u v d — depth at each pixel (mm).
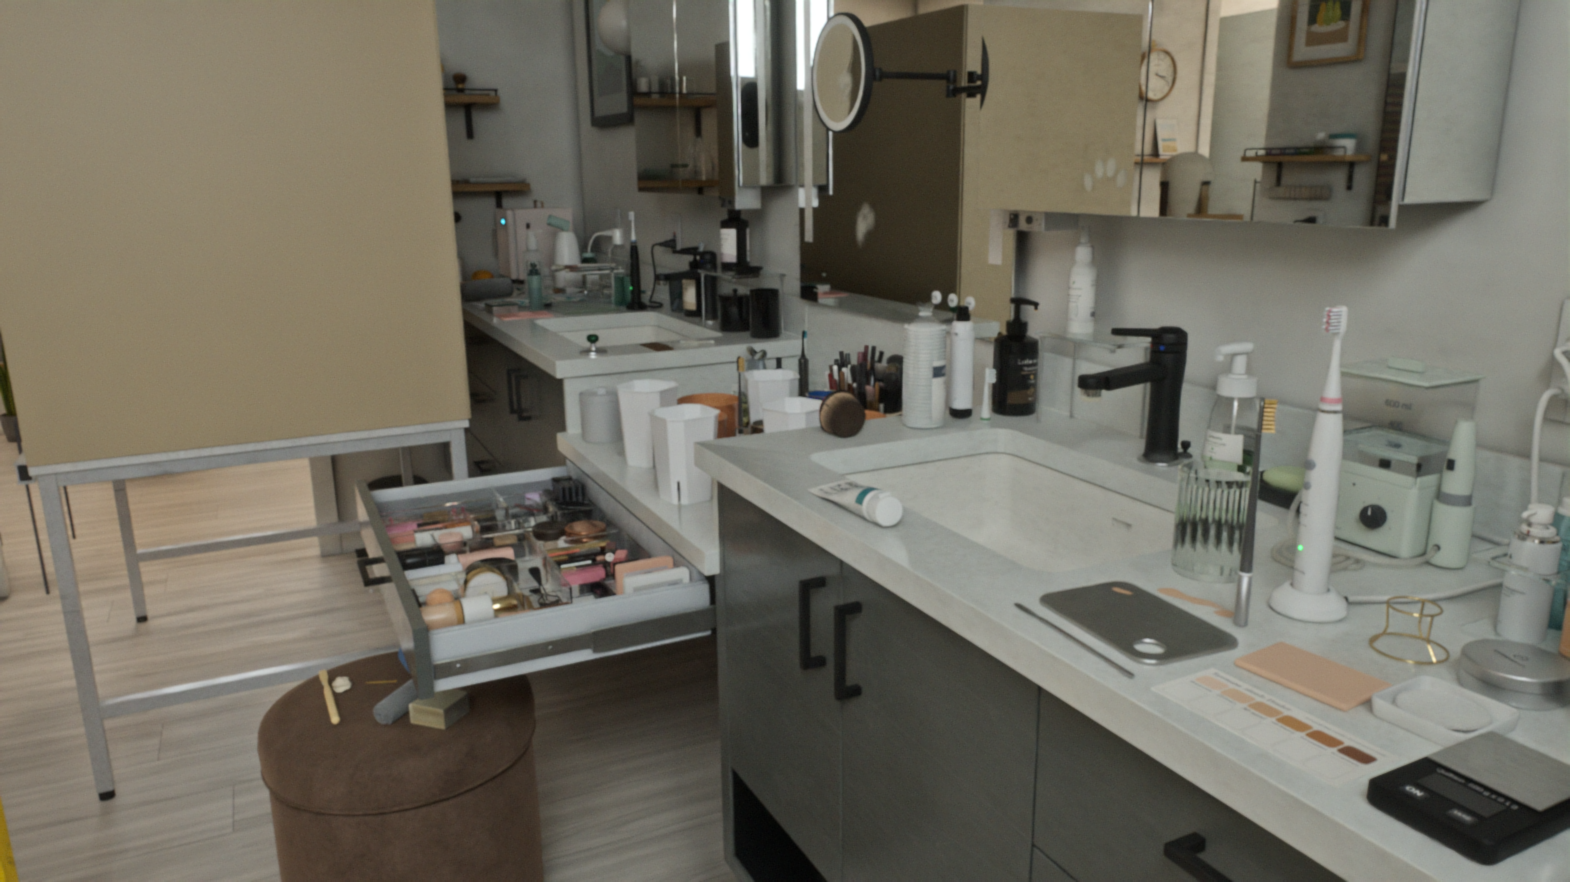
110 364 2127
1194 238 1412
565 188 3864
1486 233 1080
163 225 2116
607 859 2092
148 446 2187
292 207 2209
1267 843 709
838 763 1273
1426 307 1144
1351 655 843
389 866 1641
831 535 1174
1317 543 900
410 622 1412
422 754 1628
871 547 1097
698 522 1664
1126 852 834
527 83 3730
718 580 1555
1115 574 1014
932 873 1106
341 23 2178
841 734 1258
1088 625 893
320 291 2266
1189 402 1437
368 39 2205
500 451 2917
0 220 2000
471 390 3208
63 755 2491
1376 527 1038
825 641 1265
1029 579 1005
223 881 2041
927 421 1573
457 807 1669
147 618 3236
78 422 2124
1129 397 1536
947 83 1758
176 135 2094
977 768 1007
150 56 2048
